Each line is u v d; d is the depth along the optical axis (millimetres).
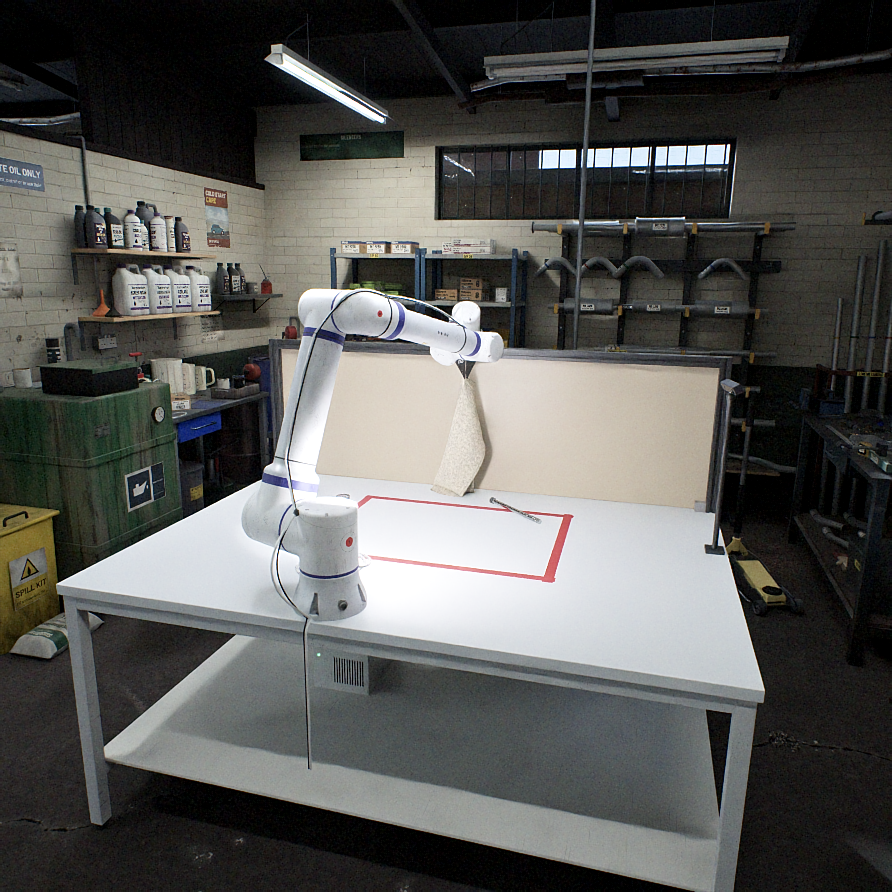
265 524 1924
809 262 4960
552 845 1898
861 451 3427
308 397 1961
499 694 2583
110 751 2244
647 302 5178
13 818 2274
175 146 4930
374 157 5619
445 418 2990
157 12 4456
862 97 4665
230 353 5648
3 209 3606
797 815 2337
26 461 3470
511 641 1754
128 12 4476
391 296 1980
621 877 2084
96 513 3464
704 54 3645
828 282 4956
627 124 5079
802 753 2645
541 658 1684
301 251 5962
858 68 4545
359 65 5098
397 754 2250
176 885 2034
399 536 2452
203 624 1941
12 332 3712
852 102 4686
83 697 2122
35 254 3812
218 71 5333
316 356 1965
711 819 1998
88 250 3964
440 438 3015
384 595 1996
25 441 3449
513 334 5172
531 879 2072
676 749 2294
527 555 2301
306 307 2000
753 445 5329
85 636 2094
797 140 4818
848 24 4185
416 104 5445
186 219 5000
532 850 1880
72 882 2039
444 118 5411
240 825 2259
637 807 2039
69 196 4001
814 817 2329
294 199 5878
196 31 4642
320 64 5111
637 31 4396
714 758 2610
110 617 3609
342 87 4352
